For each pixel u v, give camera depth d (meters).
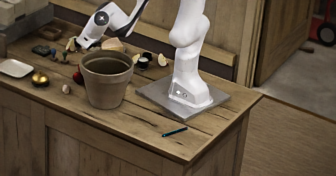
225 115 3.756
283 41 5.994
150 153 3.592
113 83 3.594
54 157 3.991
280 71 6.072
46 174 4.068
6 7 4.104
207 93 3.788
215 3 5.567
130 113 3.713
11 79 3.898
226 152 3.959
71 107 3.722
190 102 3.774
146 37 6.003
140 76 4.006
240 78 5.708
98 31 3.585
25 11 4.232
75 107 3.724
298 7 6.077
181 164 3.500
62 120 3.821
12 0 4.164
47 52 4.118
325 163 5.093
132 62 3.679
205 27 3.693
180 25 3.587
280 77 5.994
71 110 3.703
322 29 6.439
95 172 3.870
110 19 3.618
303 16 6.273
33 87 3.849
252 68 5.688
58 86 3.872
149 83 3.955
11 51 4.137
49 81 3.906
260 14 5.456
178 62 3.733
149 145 3.519
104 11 3.565
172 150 3.487
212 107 3.803
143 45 6.053
